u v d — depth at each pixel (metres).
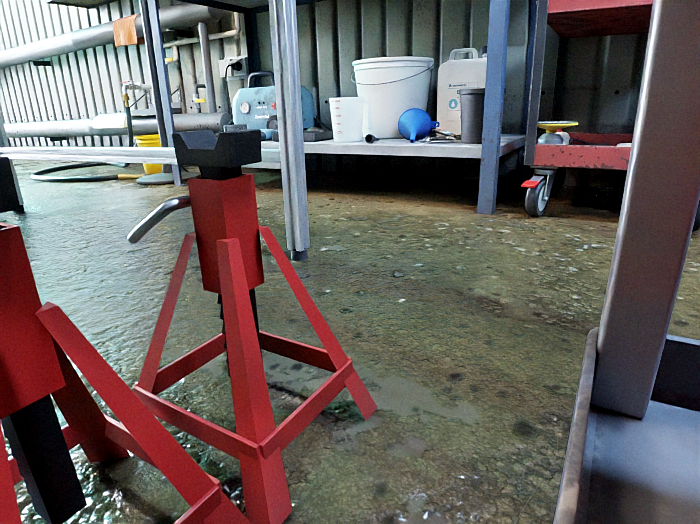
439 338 0.580
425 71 1.477
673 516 0.163
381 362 0.531
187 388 0.493
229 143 0.310
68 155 1.206
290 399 0.469
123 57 2.619
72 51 2.685
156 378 0.413
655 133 0.177
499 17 1.037
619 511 0.167
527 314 0.635
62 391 0.314
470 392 0.469
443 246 0.948
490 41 1.064
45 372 0.235
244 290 0.338
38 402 0.239
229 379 0.509
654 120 0.175
